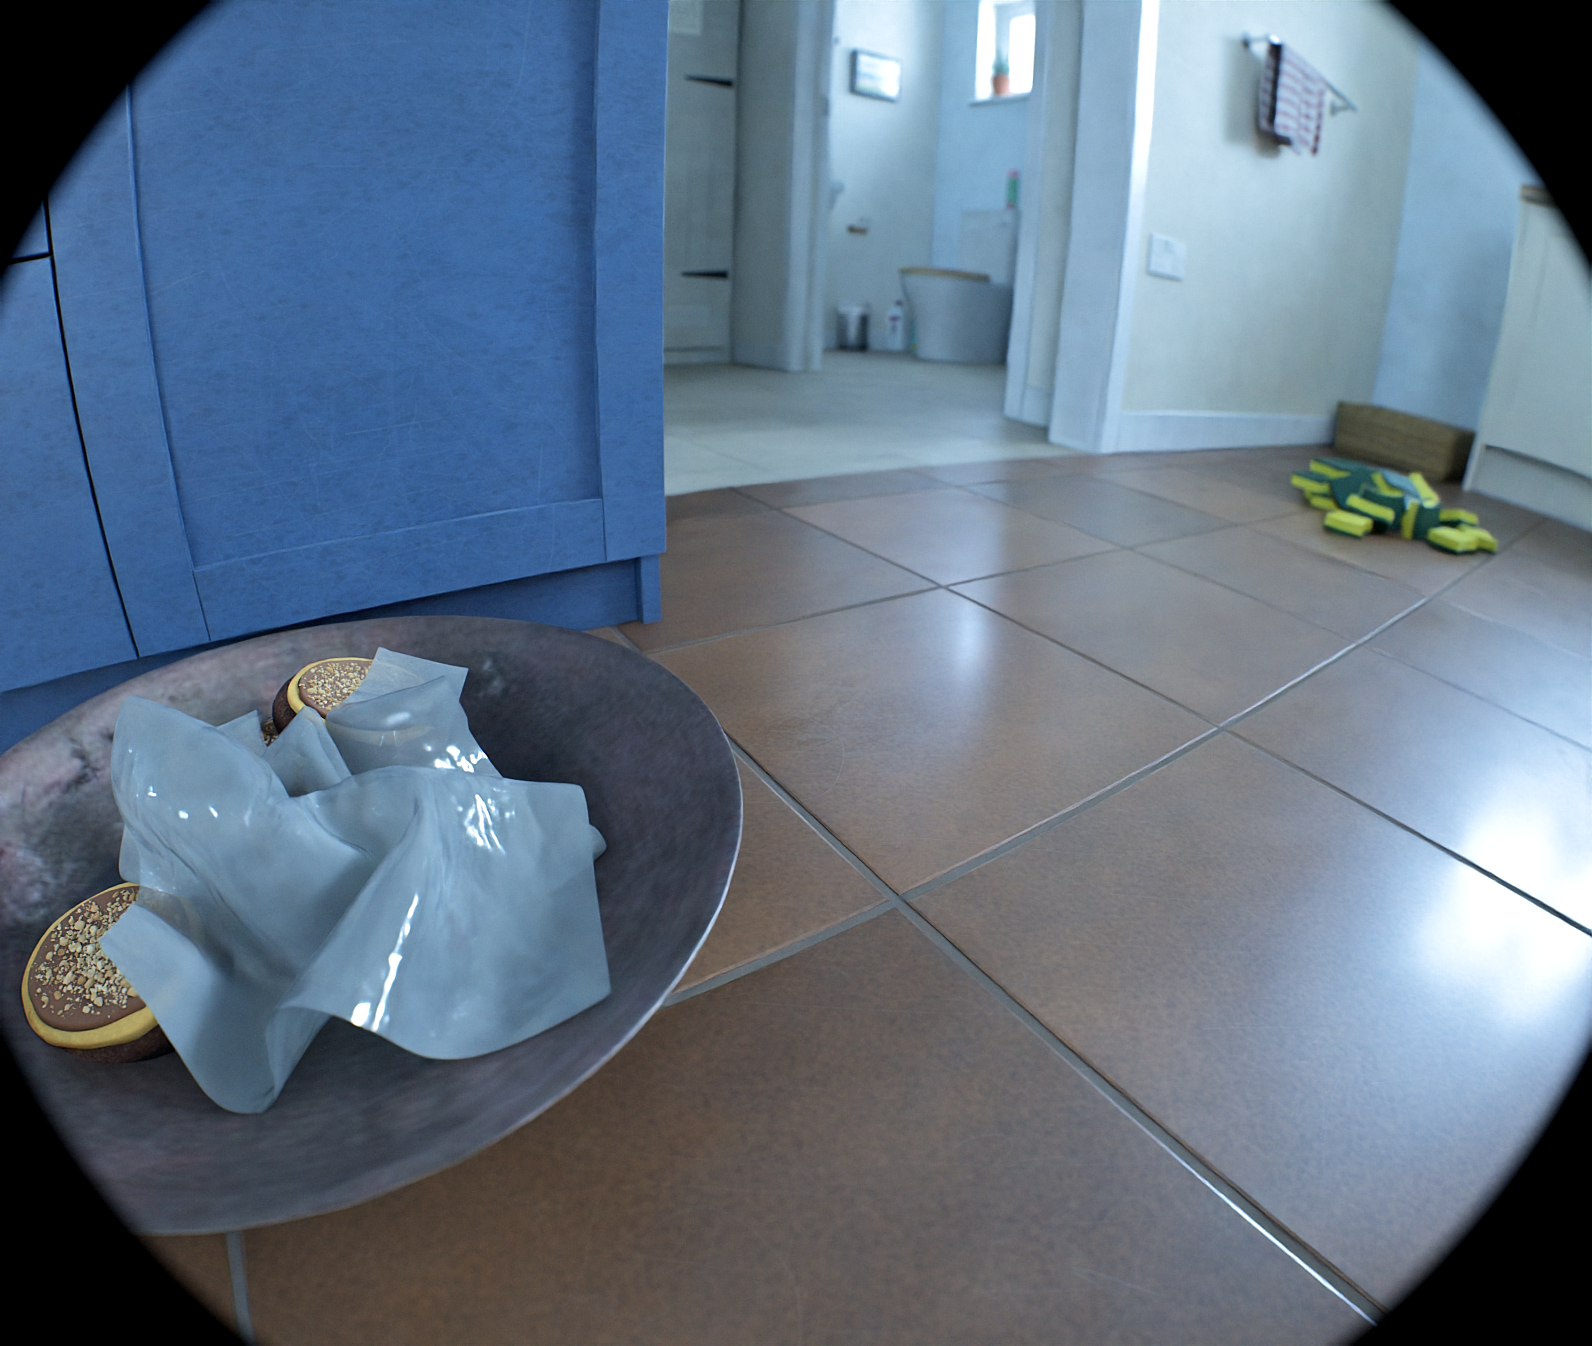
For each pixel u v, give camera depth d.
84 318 0.351
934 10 3.539
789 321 2.731
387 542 0.526
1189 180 1.453
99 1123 0.191
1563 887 0.376
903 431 1.680
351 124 0.402
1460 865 0.405
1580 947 0.328
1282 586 0.884
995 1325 0.202
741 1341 0.198
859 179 3.783
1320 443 2.256
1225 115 1.438
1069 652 0.679
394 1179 0.176
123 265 0.353
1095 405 1.565
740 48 2.578
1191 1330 0.193
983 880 0.411
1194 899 0.394
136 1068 0.230
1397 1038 0.294
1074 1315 0.203
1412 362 2.282
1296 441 2.140
